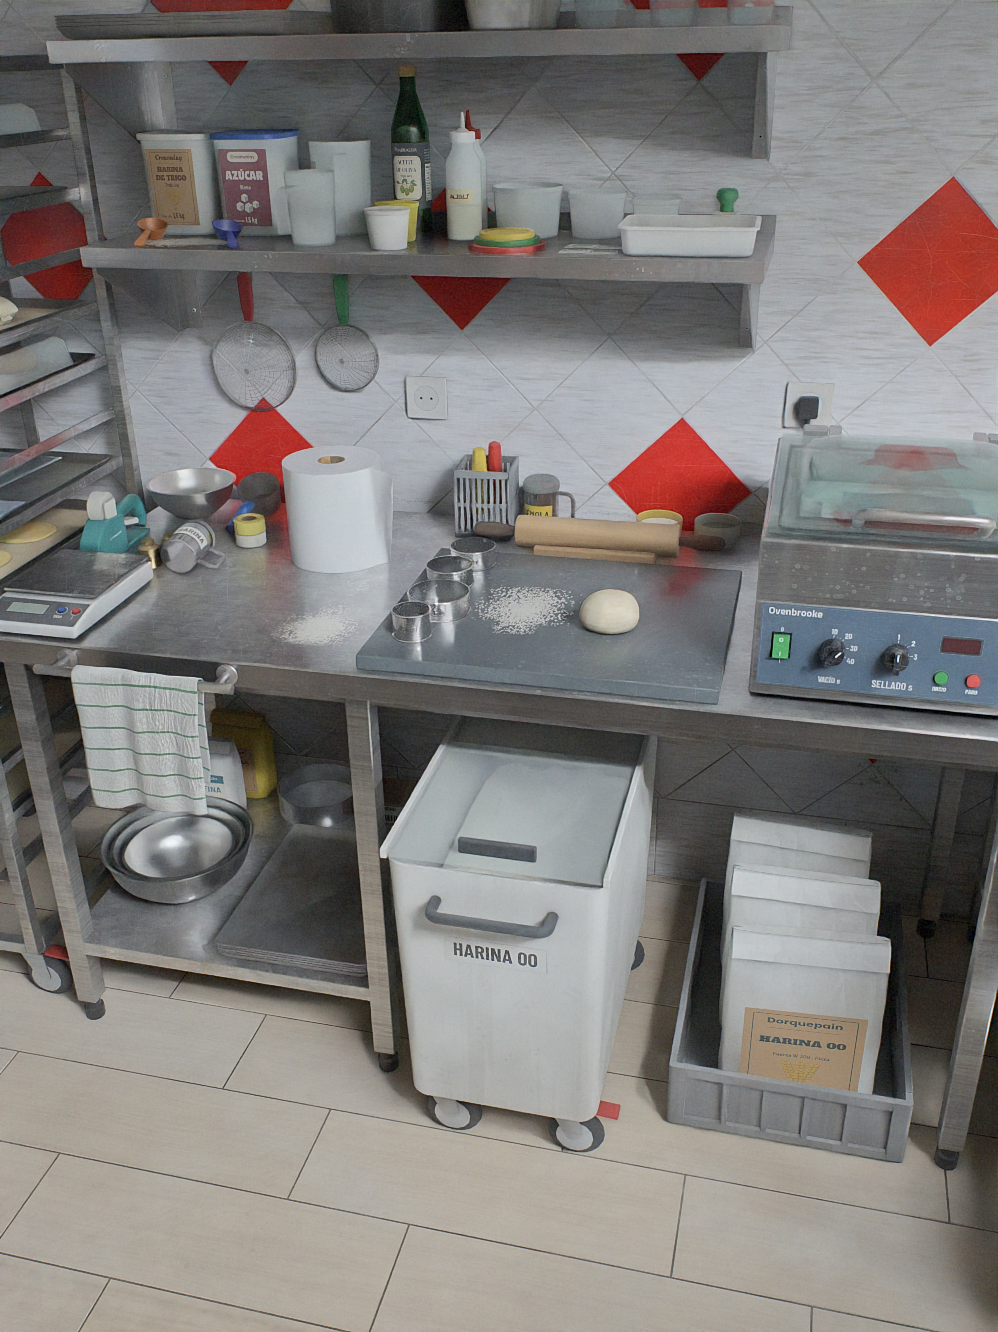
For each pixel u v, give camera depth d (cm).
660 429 236.7
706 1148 212.8
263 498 246.3
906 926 265.0
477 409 243.8
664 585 210.6
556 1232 198.3
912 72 200.6
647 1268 192.2
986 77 198.4
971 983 189.7
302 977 224.0
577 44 181.7
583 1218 200.6
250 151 216.1
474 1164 210.6
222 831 252.3
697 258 192.1
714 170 214.2
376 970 218.6
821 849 232.2
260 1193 206.2
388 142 225.4
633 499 244.2
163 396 259.3
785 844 234.1
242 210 221.3
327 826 267.2
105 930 236.8
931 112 202.5
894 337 219.2
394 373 244.7
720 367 228.8
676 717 178.2
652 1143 214.0
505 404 242.0
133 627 204.9
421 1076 205.8
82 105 229.3
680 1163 210.1
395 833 188.6
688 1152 212.1
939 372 219.9
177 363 255.1
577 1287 189.5
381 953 216.5
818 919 218.9
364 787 201.3
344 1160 211.8
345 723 285.0
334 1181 208.0
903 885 268.1
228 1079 229.1
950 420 223.1
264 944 228.6
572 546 226.6
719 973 250.9
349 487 218.3
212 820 253.5
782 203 213.9
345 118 225.4
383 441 251.7
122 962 258.8
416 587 204.2
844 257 215.4
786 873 220.8
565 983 188.4
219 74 227.4
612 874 179.3
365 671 189.0
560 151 219.0
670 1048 234.1
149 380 258.4
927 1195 203.4
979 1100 221.4
